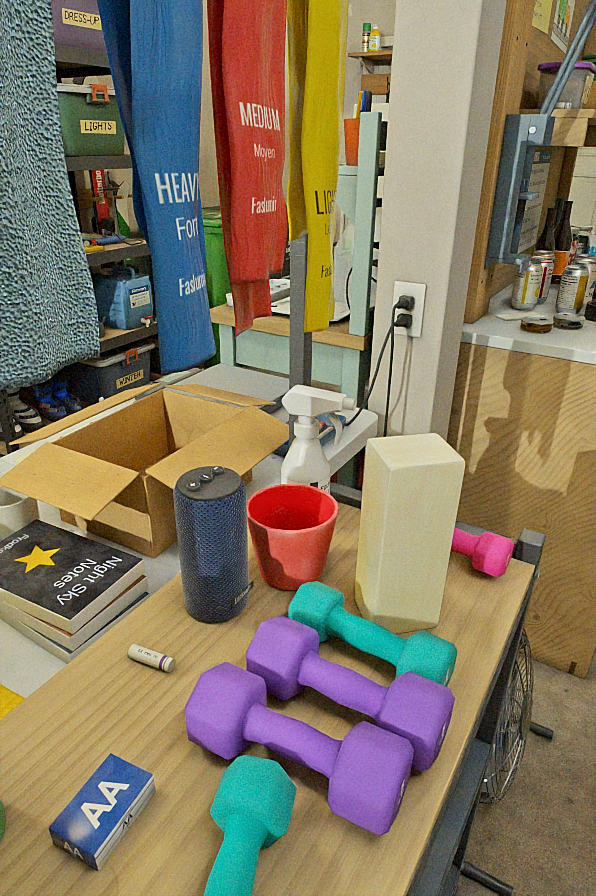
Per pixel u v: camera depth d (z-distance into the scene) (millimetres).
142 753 519
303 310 798
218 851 447
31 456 878
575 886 1161
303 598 621
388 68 3905
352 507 876
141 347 3030
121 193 3220
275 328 1485
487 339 1400
